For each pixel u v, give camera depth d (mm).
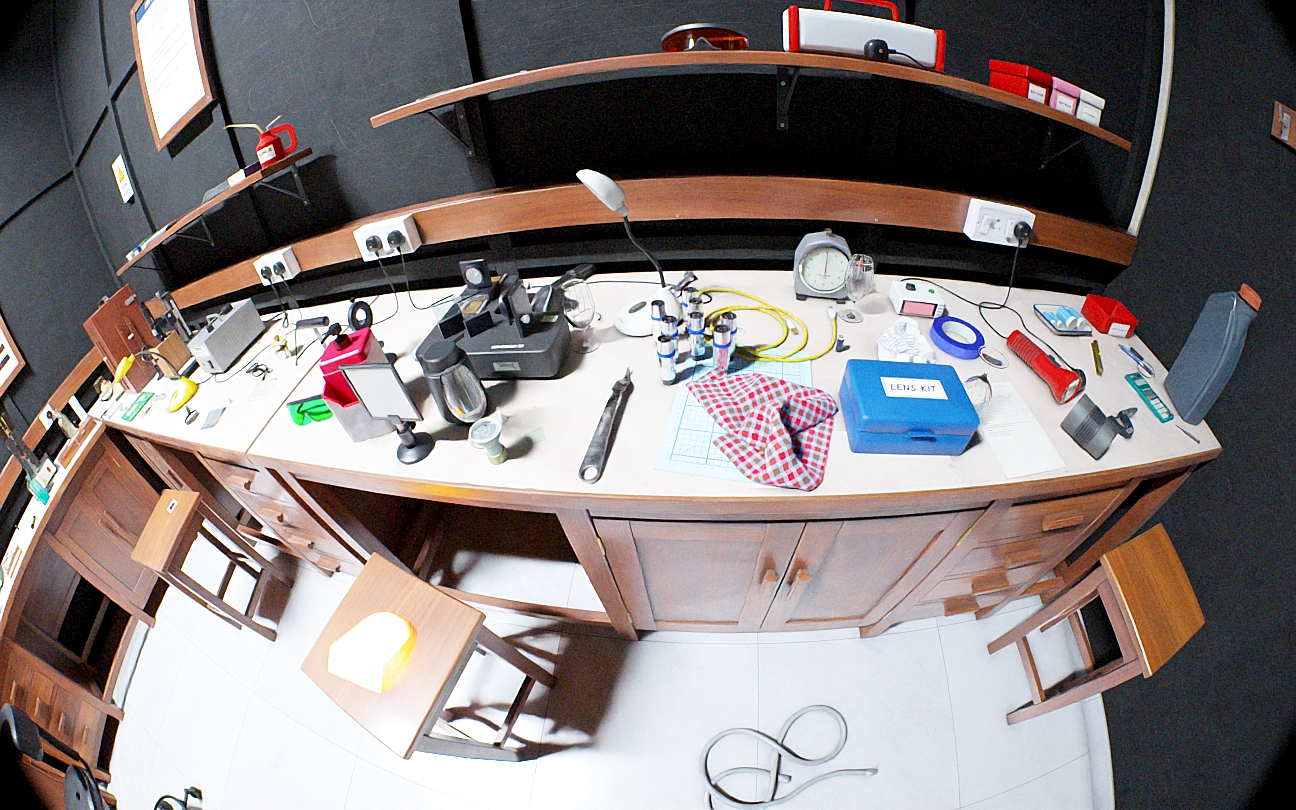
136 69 469
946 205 758
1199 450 401
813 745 852
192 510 846
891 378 568
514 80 583
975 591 775
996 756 665
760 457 576
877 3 496
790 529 628
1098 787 394
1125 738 408
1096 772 439
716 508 551
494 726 951
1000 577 771
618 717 976
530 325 757
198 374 972
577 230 1002
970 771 663
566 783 830
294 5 547
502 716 976
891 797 683
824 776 769
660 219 890
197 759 583
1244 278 279
